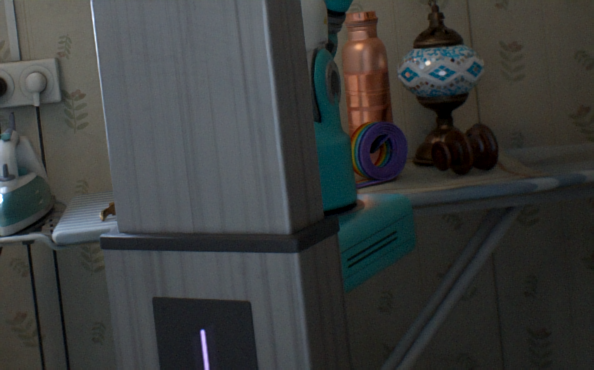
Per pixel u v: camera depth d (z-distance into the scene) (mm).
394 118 2313
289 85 1356
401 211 1620
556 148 2149
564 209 2320
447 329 2336
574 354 2337
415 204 1881
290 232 1340
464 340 2337
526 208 2321
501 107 2309
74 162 2324
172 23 1386
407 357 2037
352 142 1997
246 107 1349
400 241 1607
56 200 2218
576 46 2301
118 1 1420
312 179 1388
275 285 1338
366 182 1991
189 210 1402
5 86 2266
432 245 2327
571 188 1993
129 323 1444
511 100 2308
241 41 1343
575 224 2322
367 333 2338
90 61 2312
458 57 2069
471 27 2301
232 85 1355
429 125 2313
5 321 2344
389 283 2332
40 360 2348
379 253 1550
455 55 2071
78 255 2335
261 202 1353
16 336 2345
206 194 1388
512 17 2299
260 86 1337
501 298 2332
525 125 2311
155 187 1422
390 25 2302
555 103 2308
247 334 1361
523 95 2308
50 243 1918
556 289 2330
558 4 2297
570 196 1994
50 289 2339
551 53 2302
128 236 1431
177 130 1398
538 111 2309
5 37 2311
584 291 2329
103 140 2321
